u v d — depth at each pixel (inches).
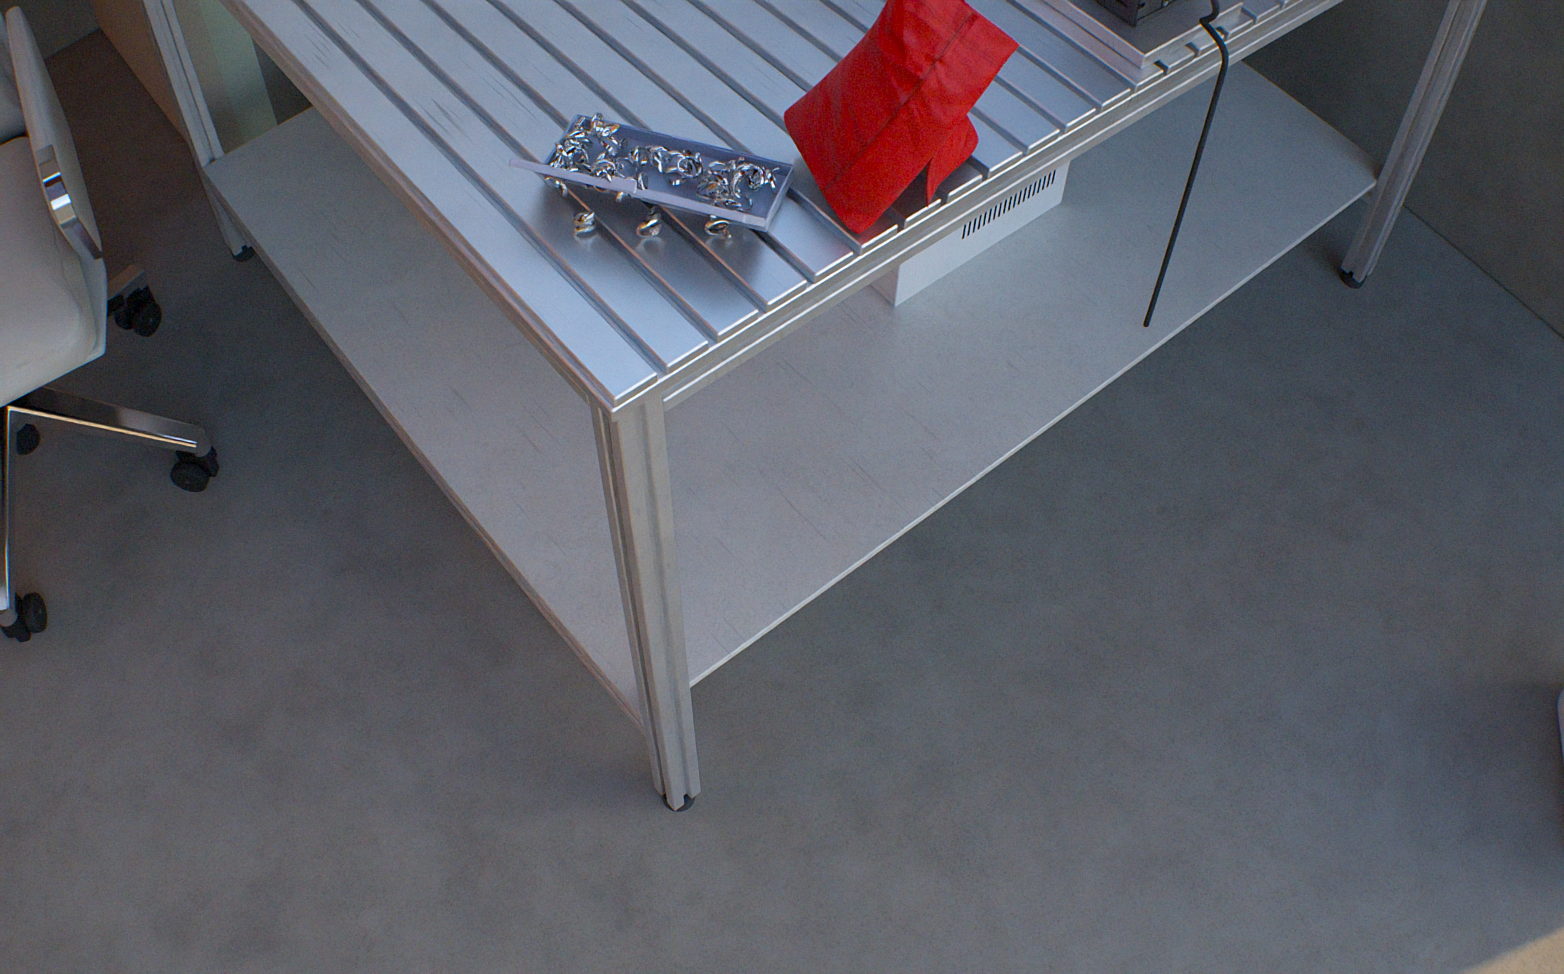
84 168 97.67
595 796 73.01
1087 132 51.22
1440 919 69.36
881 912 69.98
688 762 68.15
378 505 82.14
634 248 45.49
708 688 76.40
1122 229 81.94
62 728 73.92
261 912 68.96
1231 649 77.98
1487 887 70.22
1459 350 90.03
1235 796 73.32
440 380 75.29
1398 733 75.21
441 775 73.39
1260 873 71.00
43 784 72.05
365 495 82.49
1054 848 71.82
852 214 45.11
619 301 44.30
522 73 50.08
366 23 51.82
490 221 46.10
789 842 71.89
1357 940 68.90
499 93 49.49
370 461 83.76
